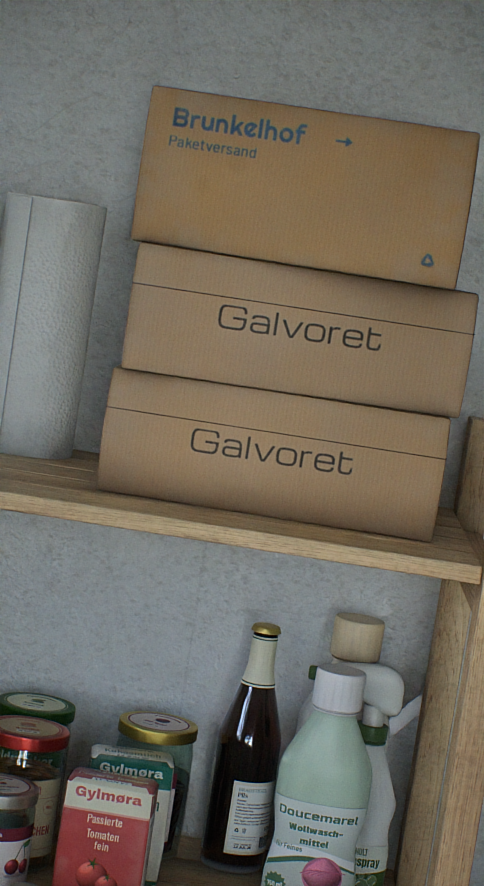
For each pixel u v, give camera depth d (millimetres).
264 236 1689
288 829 1831
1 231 2017
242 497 1722
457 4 1975
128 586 2051
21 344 1877
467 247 2001
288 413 1712
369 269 1682
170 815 1951
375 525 1720
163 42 1990
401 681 1890
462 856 1643
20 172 2010
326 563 2041
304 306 1701
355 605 2044
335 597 2044
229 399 1713
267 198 1685
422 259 1676
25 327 1875
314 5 1981
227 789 1942
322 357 1707
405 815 2017
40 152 2007
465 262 2002
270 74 1990
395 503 1716
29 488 1675
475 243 2000
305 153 1678
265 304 1700
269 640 1943
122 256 2015
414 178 1670
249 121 1681
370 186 1675
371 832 1895
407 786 2063
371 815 1891
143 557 2047
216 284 1697
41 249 1866
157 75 1994
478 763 1634
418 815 2002
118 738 1966
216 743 1965
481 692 1628
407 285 1703
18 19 1994
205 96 1684
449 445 2023
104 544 2048
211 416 1715
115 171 2006
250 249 1692
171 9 1987
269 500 1721
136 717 1977
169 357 1704
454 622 1979
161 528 1630
